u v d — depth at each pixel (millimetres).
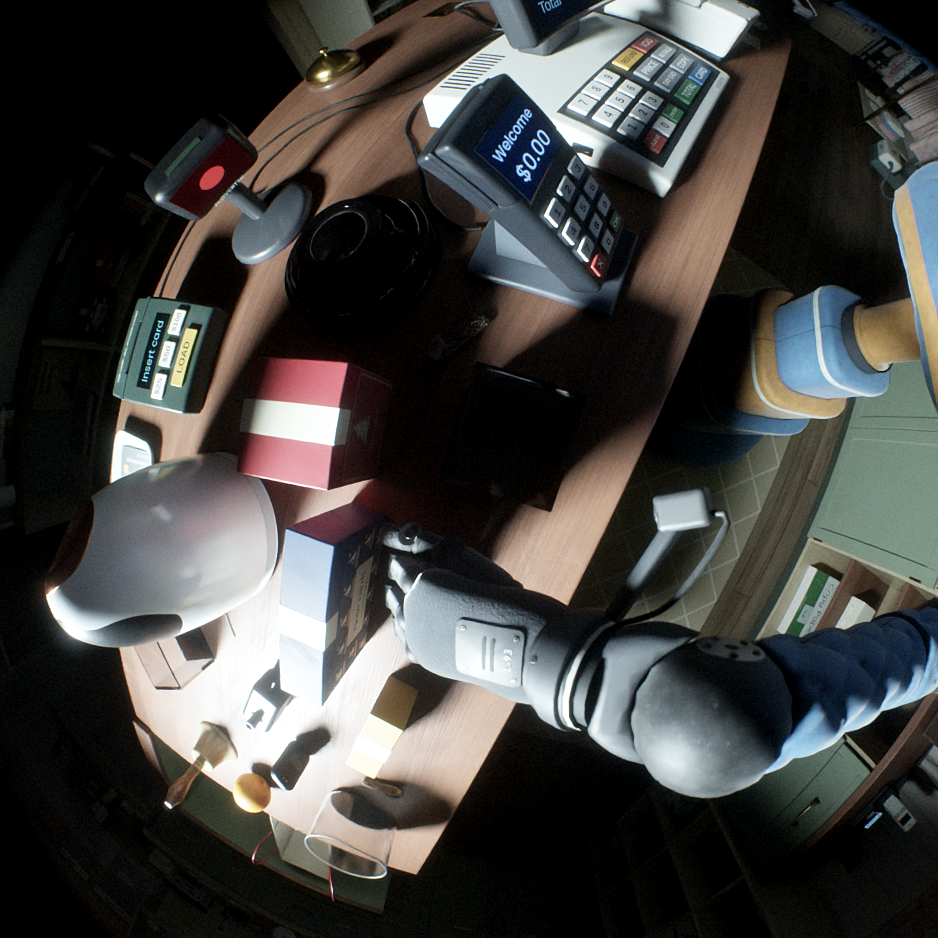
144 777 1036
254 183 207
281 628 219
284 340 266
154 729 363
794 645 142
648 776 1574
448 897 1263
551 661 160
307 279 224
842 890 541
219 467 244
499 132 120
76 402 519
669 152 214
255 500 272
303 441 207
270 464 208
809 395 604
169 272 216
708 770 107
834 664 130
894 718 788
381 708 298
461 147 114
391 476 304
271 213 209
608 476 316
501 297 276
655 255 272
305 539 207
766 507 1305
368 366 281
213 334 240
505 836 1658
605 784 1582
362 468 266
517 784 1544
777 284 1099
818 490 1306
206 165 92
